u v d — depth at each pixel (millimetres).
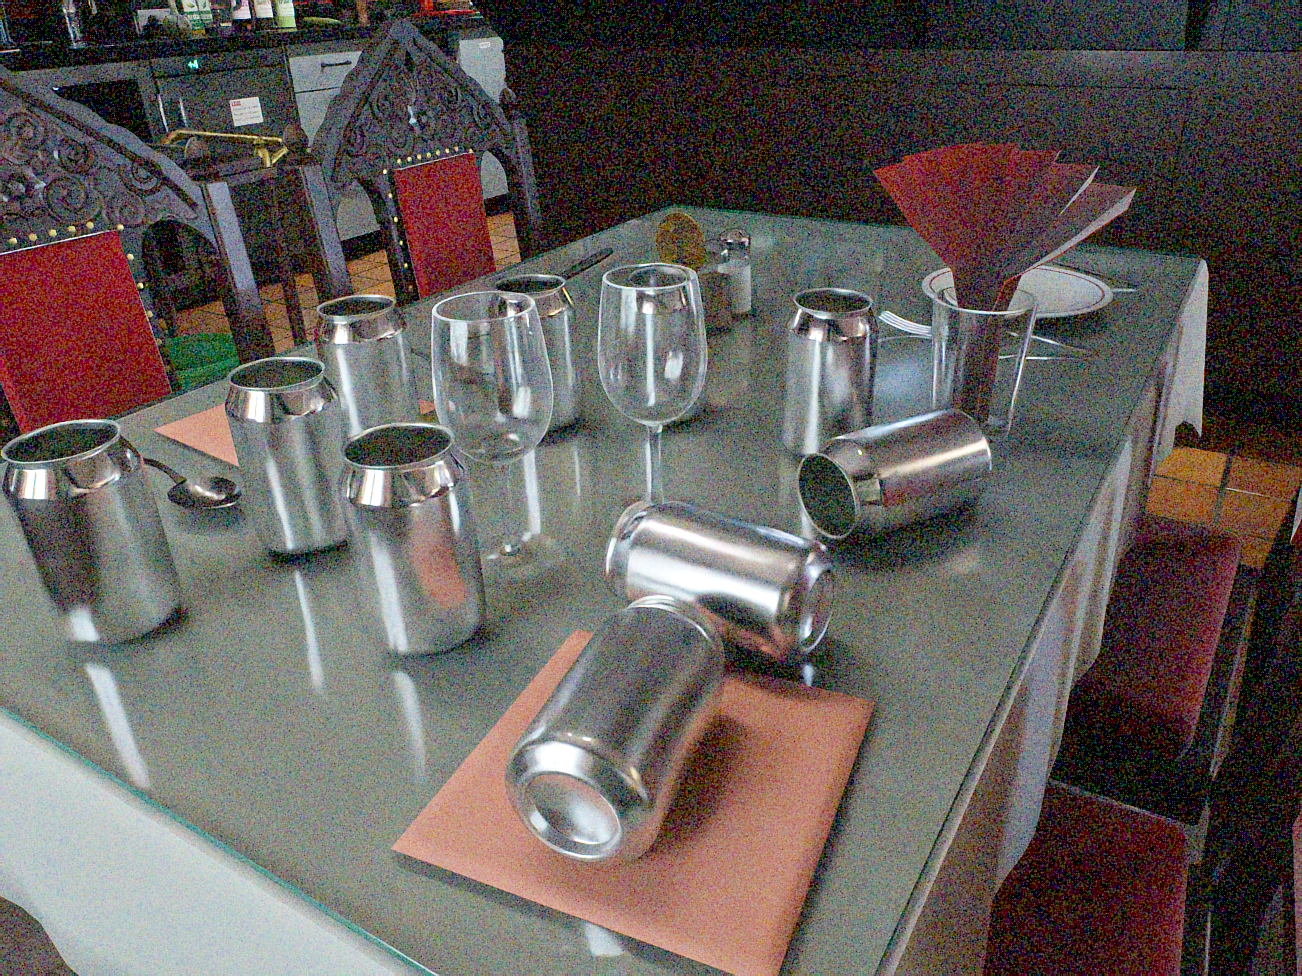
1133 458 778
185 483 691
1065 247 641
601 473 722
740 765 442
